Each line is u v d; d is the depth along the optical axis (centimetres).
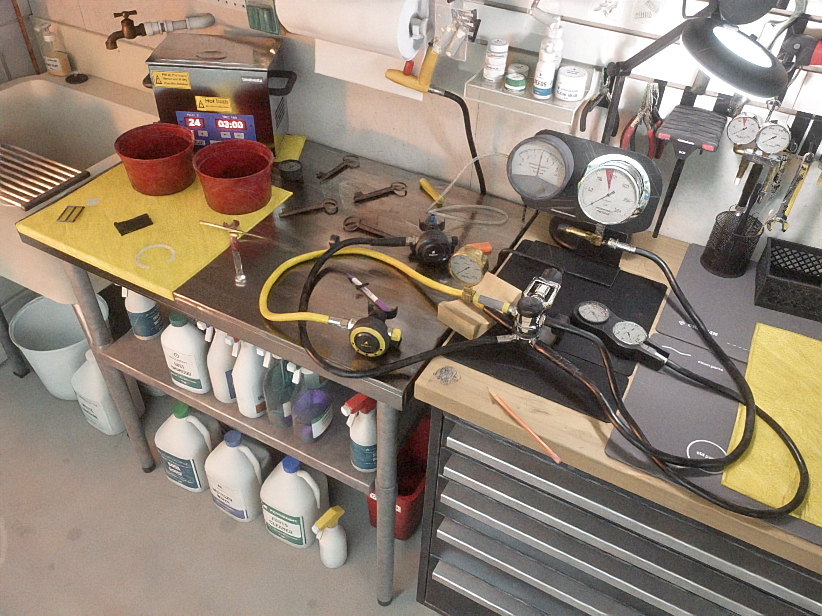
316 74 165.4
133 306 164.6
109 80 201.2
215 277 133.1
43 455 208.3
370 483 142.5
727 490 97.3
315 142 174.6
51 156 212.9
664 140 127.0
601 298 128.2
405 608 176.6
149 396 227.0
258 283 132.1
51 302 225.9
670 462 98.7
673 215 141.8
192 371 153.9
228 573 182.2
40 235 141.4
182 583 179.7
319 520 171.1
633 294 129.3
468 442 114.4
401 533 187.3
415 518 187.8
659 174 122.1
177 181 152.5
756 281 132.1
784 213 122.5
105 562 183.4
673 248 141.5
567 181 125.6
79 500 197.2
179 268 134.5
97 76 202.8
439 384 111.3
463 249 110.8
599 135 139.6
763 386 112.3
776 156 117.6
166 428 189.7
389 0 125.6
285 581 181.0
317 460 146.4
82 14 193.0
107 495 198.7
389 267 137.1
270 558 185.7
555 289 115.8
